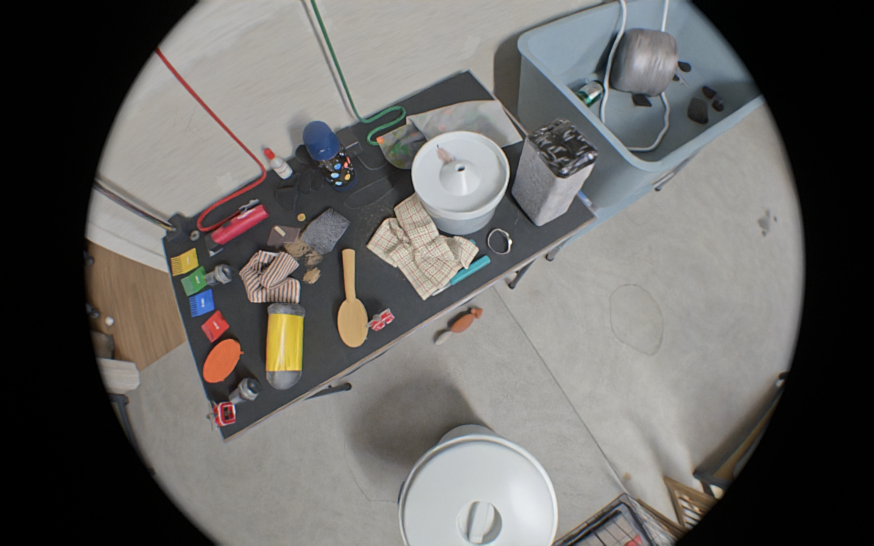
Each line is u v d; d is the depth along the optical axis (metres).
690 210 1.573
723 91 1.049
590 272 1.497
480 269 0.715
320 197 0.788
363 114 0.886
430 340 1.434
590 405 1.322
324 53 0.667
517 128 0.825
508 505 0.768
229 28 0.508
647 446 1.256
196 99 0.533
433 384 1.378
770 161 1.655
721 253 1.495
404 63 0.808
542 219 0.693
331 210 0.745
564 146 0.535
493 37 0.882
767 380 1.290
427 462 0.832
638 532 1.138
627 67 0.931
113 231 0.690
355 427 1.336
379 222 0.760
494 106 0.842
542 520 0.762
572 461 1.258
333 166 0.692
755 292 1.425
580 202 0.755
